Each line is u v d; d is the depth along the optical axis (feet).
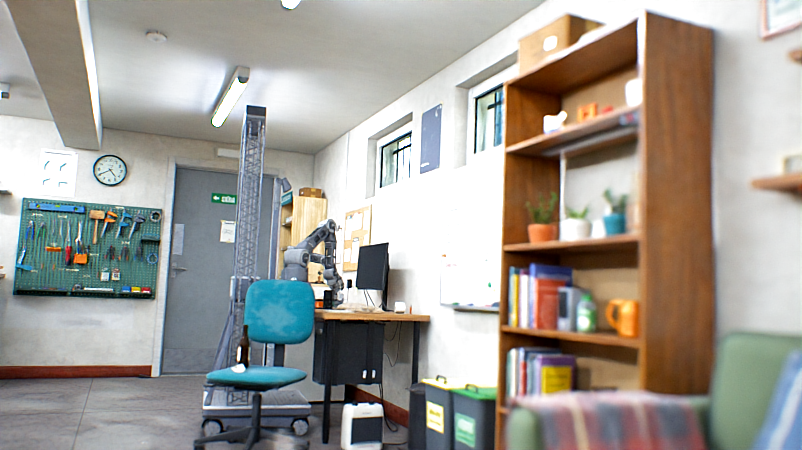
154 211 19.701
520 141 9.020
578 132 7.693
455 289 11.976
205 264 20.745
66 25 10.002
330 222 13.863
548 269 8.300
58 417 13.207
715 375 5.692
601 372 8.168
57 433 11.828
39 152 18.760
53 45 10.871
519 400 5.260
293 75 14.080
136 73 14.364
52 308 18.578
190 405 15.098
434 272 12.968
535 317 8.103
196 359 20.398
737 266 6.589
